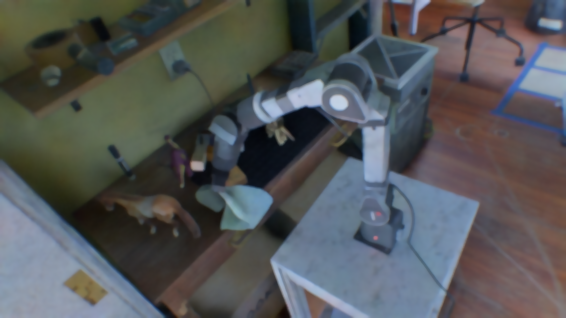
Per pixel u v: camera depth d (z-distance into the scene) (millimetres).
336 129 1104
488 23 2729
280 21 1385
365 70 581
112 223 971
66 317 596
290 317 1464
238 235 960
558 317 1305
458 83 2303
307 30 1363
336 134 1151
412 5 2624
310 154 1045
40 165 935
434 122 2096
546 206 1613
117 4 921
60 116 924
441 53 2561
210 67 1221
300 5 1313
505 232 1561
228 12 1187
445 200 877
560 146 1828
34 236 503
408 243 801
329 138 1131
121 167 1038
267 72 1365
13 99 765
